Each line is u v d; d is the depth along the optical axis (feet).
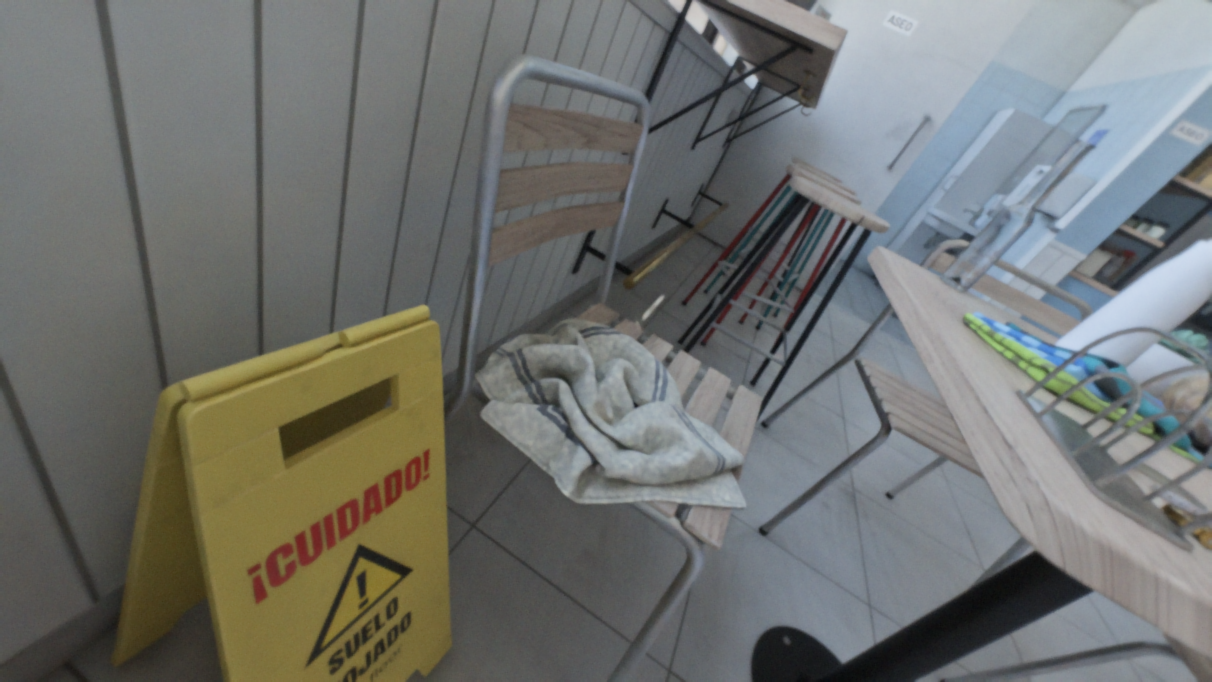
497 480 3.251
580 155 3.461
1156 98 8.649
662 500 1.782
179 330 1.469
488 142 1.452
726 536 3.685
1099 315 1.908
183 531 1.331
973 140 13.289
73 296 1.175
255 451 1.003
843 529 4.337
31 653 1.638
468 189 2.435
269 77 1.299
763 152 9.773
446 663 2.284
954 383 1.261
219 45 1.157
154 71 1.076
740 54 5.892
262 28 1.222
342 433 1.233
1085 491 0.892
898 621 3.689
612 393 1.977
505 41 2.066
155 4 1.016
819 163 9.446
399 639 1.849
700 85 5.373
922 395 4.071
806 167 6.903
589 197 4.136
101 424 1.414
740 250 7.503
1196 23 8.853
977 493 6.014
